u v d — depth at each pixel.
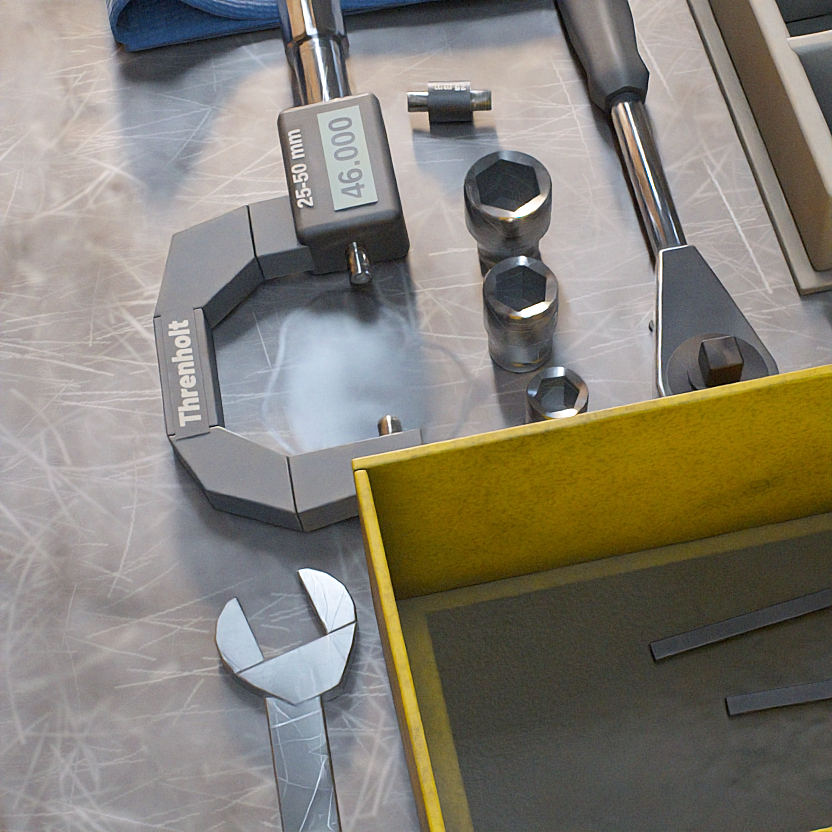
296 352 0.500
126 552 0.471
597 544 0.451
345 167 0.501
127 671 0.454
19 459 0.486
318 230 0.493
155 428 0.489
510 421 0.485
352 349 0.498
